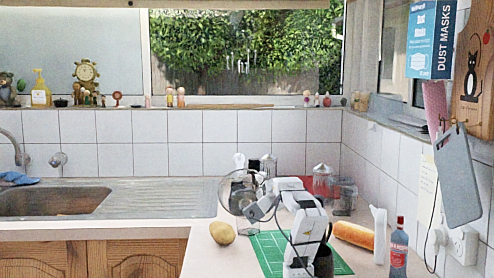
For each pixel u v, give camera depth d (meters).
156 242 1.450
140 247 1.451
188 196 1.753
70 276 1.463
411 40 1.040
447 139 1.029
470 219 0.851
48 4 1.881
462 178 0.880
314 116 2.000
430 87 1.025
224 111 1.990
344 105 2.068
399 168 1.347
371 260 1.189
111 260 1.457
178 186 1.896
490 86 0.862
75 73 2.020
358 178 1.763
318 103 2.022
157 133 2.001
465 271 0.986
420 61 0.992
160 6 1.888
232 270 1.127
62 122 1.987
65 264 1.456
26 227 1.431
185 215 1.527
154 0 1.884
